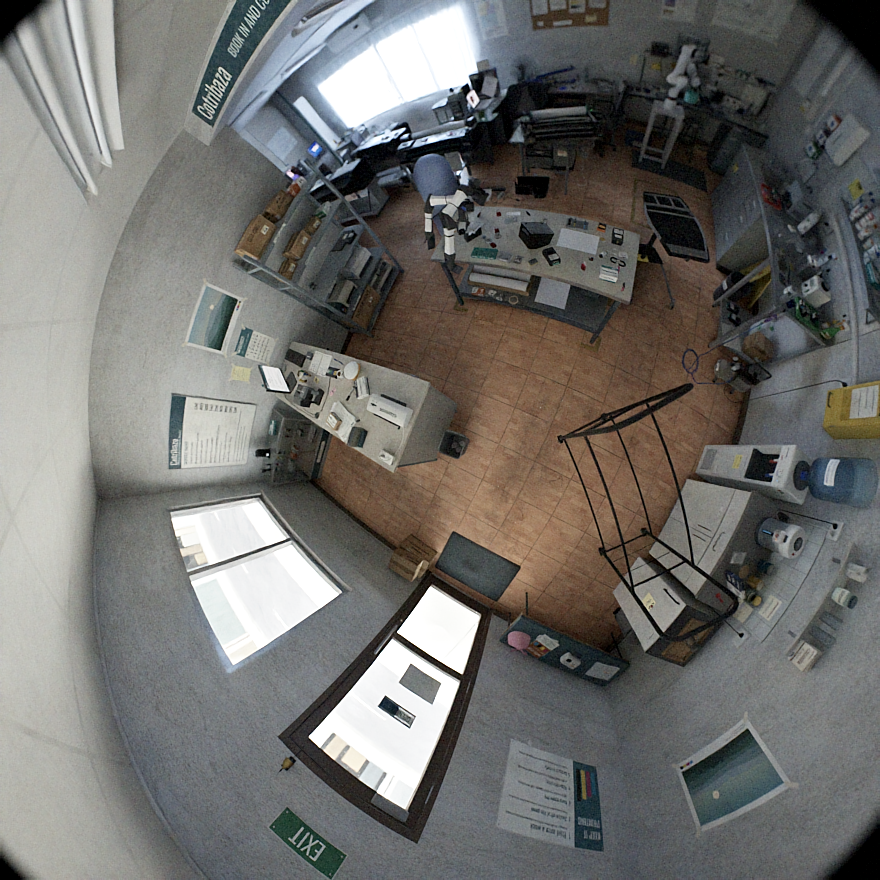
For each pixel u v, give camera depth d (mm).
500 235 1226
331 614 1373
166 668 418
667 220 682
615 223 1337
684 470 1285
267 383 1731
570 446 1787
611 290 954
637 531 1487
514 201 1807
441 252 1435
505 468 2045
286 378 2095
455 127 1215
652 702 628
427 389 1415
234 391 1784
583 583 1689
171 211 532
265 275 1486
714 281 912
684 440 1285
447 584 2276
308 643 1068
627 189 1145
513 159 1701
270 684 702
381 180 2453
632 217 1222
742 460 722
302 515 2340
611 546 1594
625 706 796
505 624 1874
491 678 1226
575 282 1052
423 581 2174
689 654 592
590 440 1706
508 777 487
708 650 521
